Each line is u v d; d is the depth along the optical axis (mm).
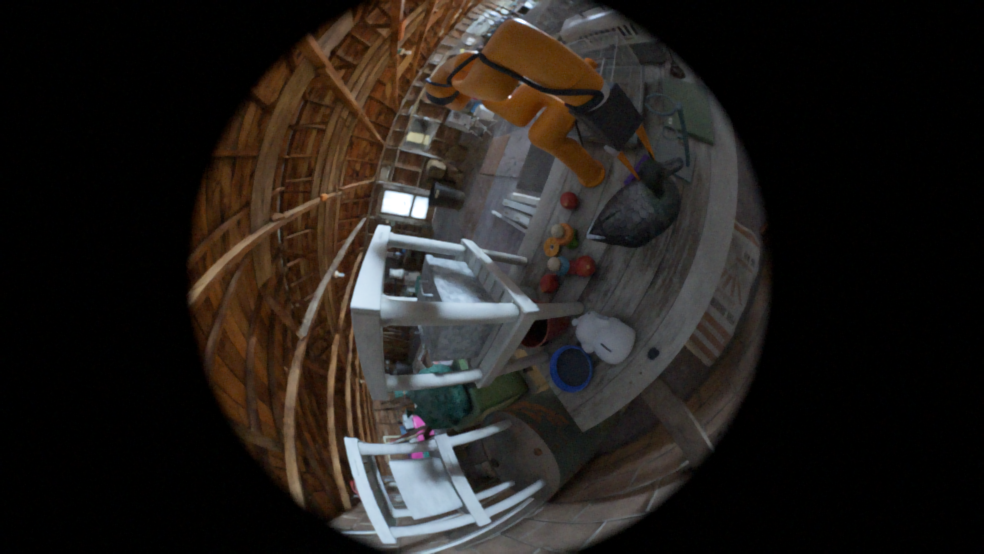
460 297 422
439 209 5392
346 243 2994
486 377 444
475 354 491
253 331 626
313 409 1586
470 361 551
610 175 441
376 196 4794
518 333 379
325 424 1711
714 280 137
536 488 262
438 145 4717
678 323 235
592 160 430
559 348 558
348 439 253
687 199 202
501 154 2497
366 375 263
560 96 123
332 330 2310
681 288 241
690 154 135
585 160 418
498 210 2472
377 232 452
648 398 262
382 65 897
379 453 277
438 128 4371
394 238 516
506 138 2398
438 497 212
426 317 274
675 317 247
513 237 2136
